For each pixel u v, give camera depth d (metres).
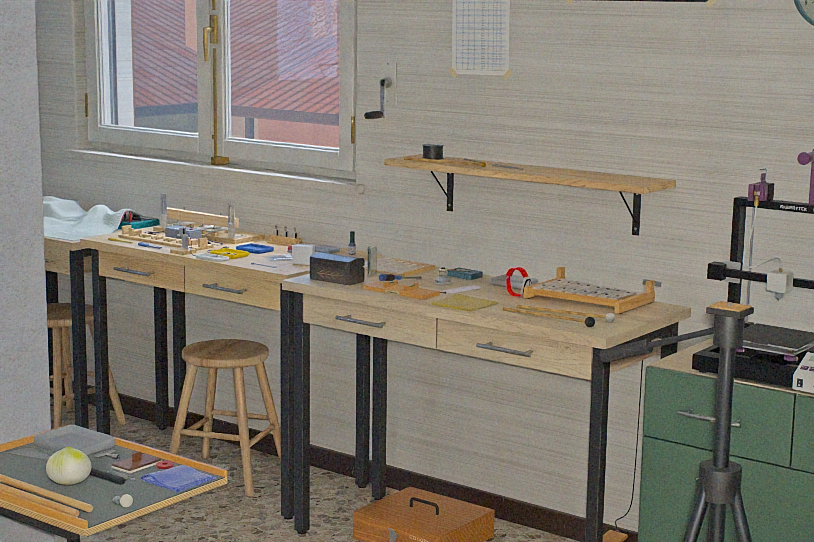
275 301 4.377
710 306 2.113
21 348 3.170
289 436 4.430
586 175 4.052
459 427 4.584
